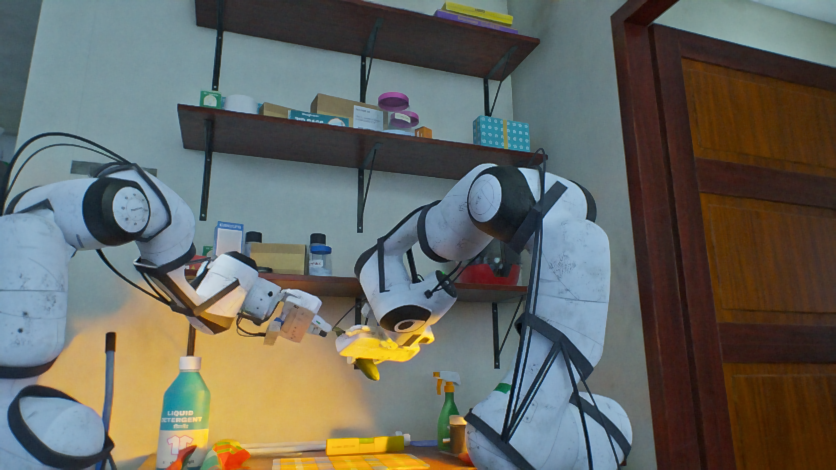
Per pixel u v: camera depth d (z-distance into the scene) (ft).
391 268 3.588
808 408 5.140
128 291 5.455
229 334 5.671
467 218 2.913
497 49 6.808
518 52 6.875
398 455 4.905
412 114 6.486
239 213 5.988
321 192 6.352
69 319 5.233
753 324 5.140
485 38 6.582
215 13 6.092
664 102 5.425
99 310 5.333
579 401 2.243
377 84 6.923
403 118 5.961
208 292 3.731
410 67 7.142
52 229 2.479
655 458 4.620
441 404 6.241
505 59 7.010
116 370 5.264
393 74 7.033
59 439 2.172
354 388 5.962
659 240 4.947
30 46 11.051
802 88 6.253
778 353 5.160
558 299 2.350
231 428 5.476
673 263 4.939
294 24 6.294
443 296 3.607
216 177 5.996
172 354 5.454
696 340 4.873
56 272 2.449
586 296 2.334
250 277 3.882
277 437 5.596
